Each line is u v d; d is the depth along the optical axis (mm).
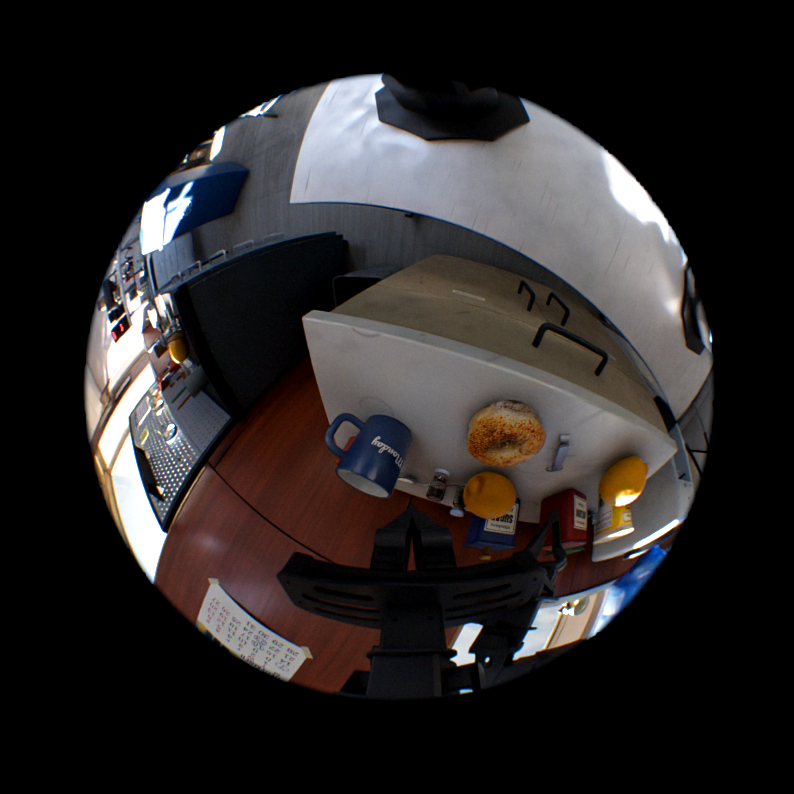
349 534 409
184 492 318
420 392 229
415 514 150
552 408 174
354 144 134
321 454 560
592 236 123
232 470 466
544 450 216
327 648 150
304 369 815
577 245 145
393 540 103
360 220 769
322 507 450
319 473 518
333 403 312
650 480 164
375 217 742
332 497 474
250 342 536
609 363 244
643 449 133
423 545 100
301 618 210
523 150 82
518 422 166
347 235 842
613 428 149
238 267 383
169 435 423
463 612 60
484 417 191
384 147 136
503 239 191
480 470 294
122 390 496
